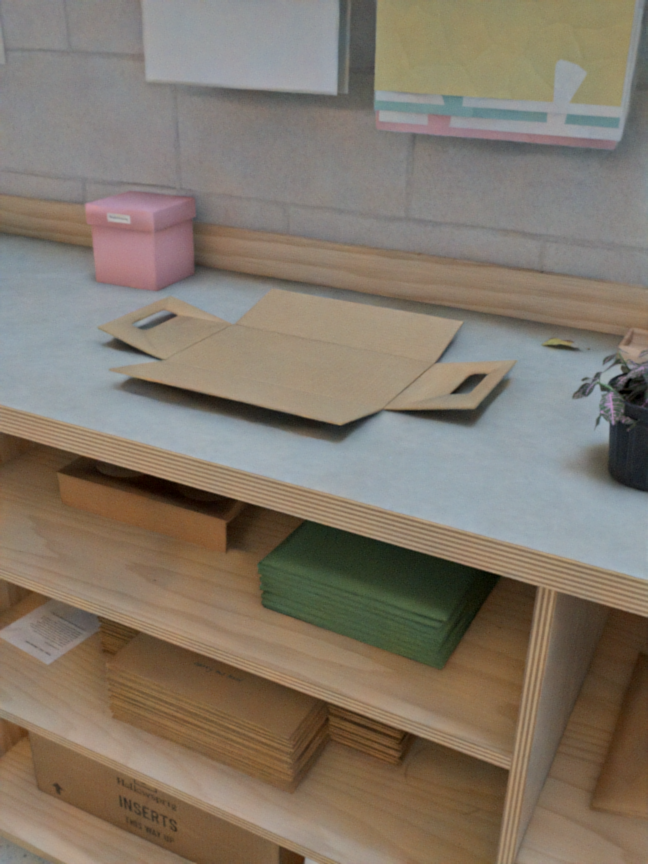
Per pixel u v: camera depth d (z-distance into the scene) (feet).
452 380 3.391
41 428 3.183
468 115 3.559
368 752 4.013
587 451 2.982
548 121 3.434
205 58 3.983
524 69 3.391
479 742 2.956
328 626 3.432
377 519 2.654
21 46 5.003
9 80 5.133
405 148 4.219
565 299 4.077
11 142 5.304
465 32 3.435
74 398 3.290
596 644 4.085
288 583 3.449
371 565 3.456
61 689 4.359
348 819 3.702
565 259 4.076
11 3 4.922
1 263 4.898
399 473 2.818
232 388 3.249
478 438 3.055
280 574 3.457
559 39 3.296
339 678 3.221
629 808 3.250
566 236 4.035
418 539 2.614
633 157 3.781
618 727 3.610
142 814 4.565
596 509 2.642
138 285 4.518
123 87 4.801
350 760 3.988
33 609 4.919
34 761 4.827
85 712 4.223
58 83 4.985
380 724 3.894
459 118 3.588
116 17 4.656
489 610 3.597
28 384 3.399
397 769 3.947
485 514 2.604
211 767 3.937
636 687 3.828
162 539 4.019
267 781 3.861
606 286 3.971
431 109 3.617
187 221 4.621
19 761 5.111
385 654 3.343
